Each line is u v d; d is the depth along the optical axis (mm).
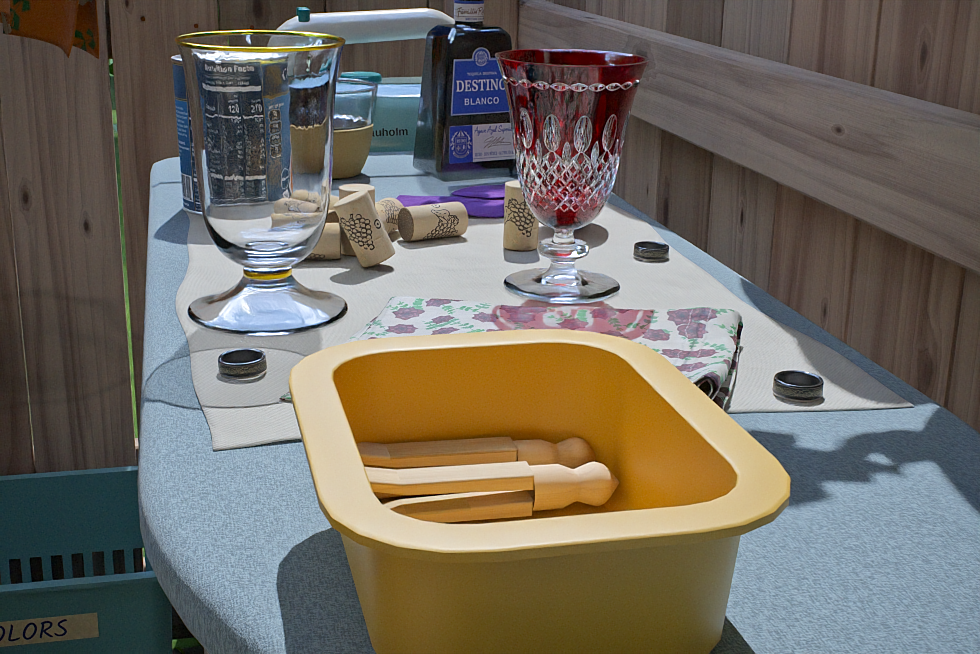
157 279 816
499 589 370
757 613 439
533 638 379
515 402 524
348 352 503
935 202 823
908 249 927
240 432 579
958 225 800
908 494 530
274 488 526
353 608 437
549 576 373
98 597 1600
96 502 1892
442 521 484
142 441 583
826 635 426
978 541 492
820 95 962
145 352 698
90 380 1885
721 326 688
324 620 430
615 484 500
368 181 1111
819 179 970
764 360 684
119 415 1910
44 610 1590
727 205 1228
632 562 377
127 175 1810
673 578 383
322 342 700
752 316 757
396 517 368
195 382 638
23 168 1777
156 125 1799
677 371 488
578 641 383
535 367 522
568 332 531
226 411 602
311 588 450
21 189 1785
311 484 530
